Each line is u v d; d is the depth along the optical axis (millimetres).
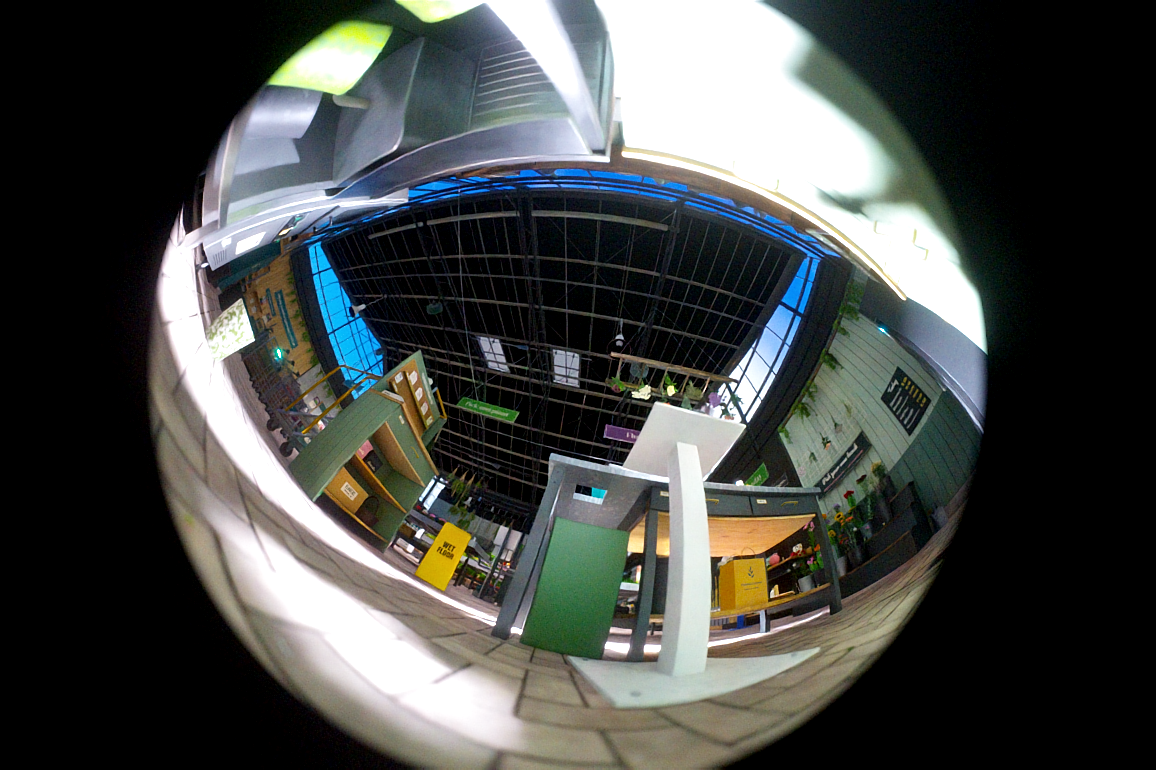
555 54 96
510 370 9598
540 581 716
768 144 176
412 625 241
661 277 4678
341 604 130
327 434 1048
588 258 4990
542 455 10401
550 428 10006
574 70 132
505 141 360
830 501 1619
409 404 2002
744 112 130
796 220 1121
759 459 3789
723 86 96
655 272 4767
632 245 4420
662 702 99
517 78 329
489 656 260
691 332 5779
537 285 5742
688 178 1302
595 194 3637
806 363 2942
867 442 1244
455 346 9261
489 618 861
